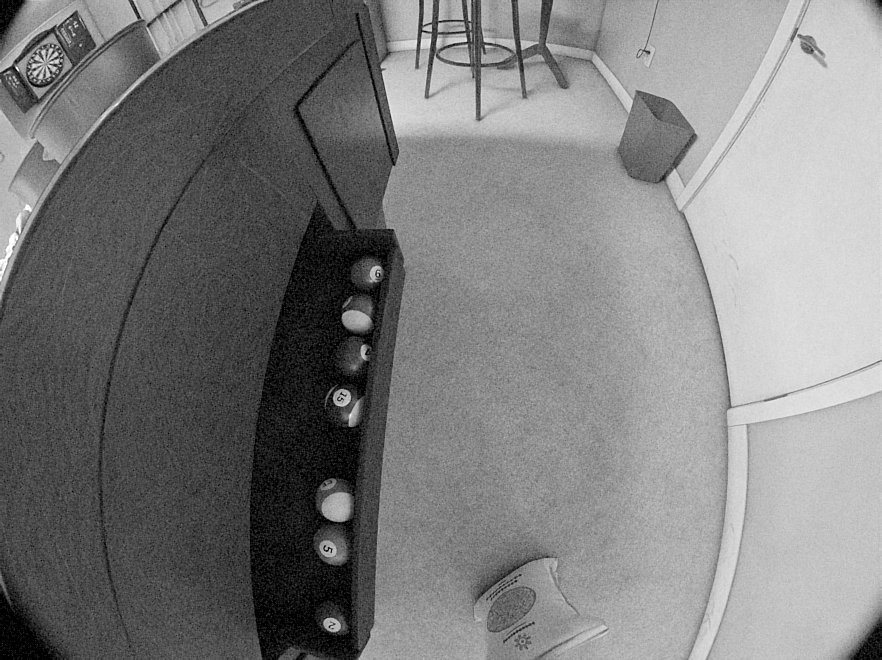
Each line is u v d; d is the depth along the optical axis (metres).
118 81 0.107
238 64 0.134
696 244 0.929
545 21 1.135
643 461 0.679
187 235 0.150
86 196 0.060
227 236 0.191
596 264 0.922
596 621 0.294
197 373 0.165
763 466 0.479
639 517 0.615
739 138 0.582
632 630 0.451
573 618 0.335
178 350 0.148
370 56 0.387
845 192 0.228
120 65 0.097
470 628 0.522
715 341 0.792
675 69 0.797
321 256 0.456
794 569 0.200
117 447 0.087
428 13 1.445
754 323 0.623
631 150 1.018
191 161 0.126
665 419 0.717
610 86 1.451
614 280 0.897
